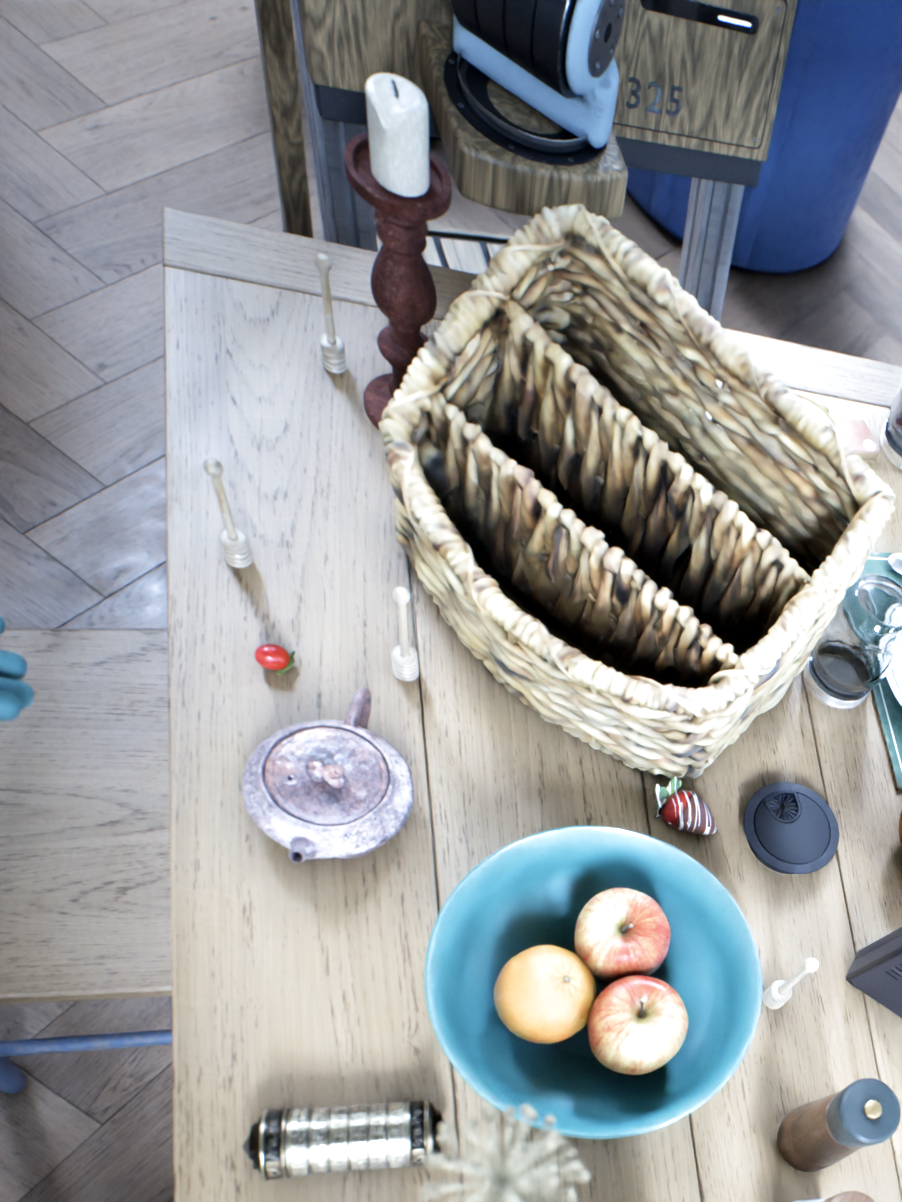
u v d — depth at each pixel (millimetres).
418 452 810
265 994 734
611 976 769
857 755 1016
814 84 1860
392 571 874
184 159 1736
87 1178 1252
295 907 760
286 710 801
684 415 837
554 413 816
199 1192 681
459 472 819
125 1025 1317
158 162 1714
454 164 923
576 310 823
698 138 1103
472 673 875
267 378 881
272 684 803
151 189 1694
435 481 828
